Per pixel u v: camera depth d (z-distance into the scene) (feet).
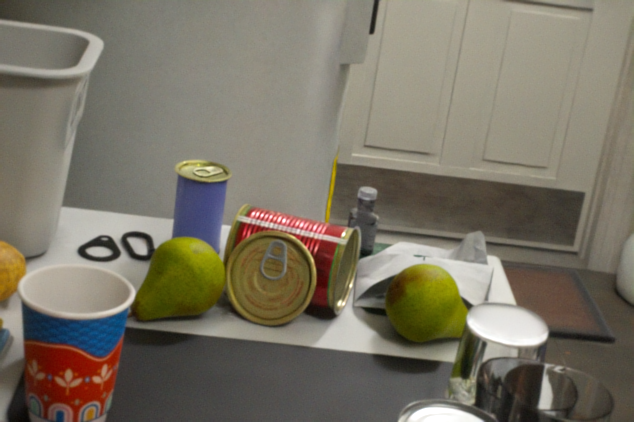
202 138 5.657
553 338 11.548
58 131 4.015
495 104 12.808
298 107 5.856
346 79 6.254
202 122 5.627
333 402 3.608
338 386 3.696
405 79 12.686
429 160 13.044
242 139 5.730
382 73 12.657
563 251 13.453
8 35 4.311
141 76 5.518
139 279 4.192
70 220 4.559
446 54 12.598
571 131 12.922
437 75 12.678
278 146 5.862
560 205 13.225
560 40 12.571
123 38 5.464
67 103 3.988
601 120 12.885
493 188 13.135
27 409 3.361
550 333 11.518
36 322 3.131
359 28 6.022
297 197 6.096
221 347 3.818
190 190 4.306
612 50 12.609
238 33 5.513
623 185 12.772
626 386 10.866
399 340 4.039
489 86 12.758
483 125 12.914
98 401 3.256
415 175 13.060
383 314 4.186
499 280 4.580
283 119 5.819
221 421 3.435
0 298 3.850
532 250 13.363
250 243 4.049
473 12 12.431
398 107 12.795
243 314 4.015
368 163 13.003
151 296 3.871
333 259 3.991
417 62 12.622
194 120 5.613
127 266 4.271
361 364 3.838
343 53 6.026
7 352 3.617
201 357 3.745
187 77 5.529
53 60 4.341
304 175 6.080
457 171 13.060
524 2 12.440
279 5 5.555
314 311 4.148
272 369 3.736
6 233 4.143
